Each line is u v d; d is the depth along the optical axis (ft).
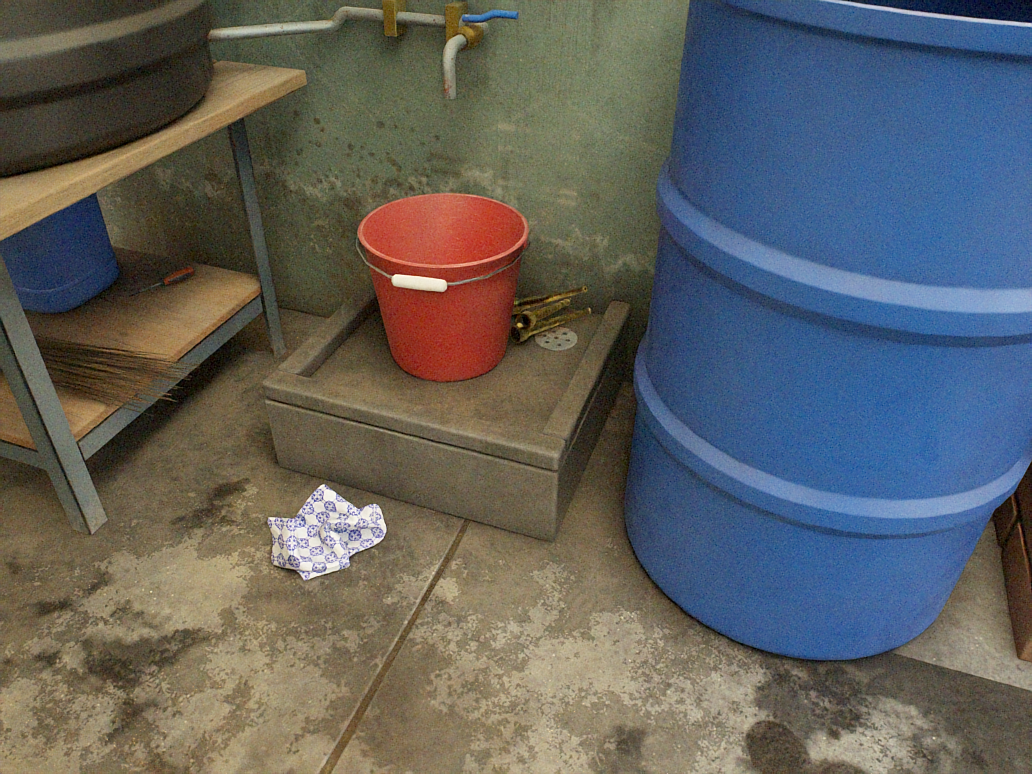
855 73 2.360
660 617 4.057
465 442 4.228
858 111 2.407
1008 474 3.308
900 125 2.367
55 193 3.390
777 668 3.827
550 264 5.358
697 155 2.987
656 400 3.684
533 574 4.268
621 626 4.009
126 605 4.048
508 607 4.091
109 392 4.293
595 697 3.688
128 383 4.531
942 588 3.692
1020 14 3.445
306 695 3.666
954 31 2.161
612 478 4.881
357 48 4.956
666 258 3.414
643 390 3.796
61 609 4.018
